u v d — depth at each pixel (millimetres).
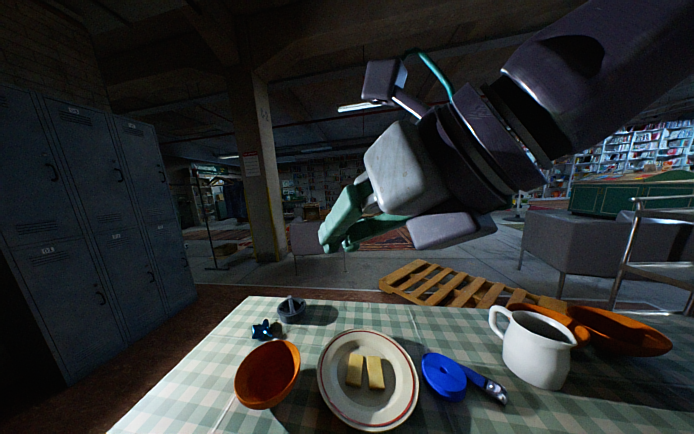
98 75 1570
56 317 1062
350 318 512
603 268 1356
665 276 964
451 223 94
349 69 2742
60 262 1081
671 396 291
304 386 344
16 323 1040
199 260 3158
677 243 1187
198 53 2393
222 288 2153
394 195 92
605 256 1337
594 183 4048
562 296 1607
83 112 1188
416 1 1869
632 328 379
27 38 1239
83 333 1161
